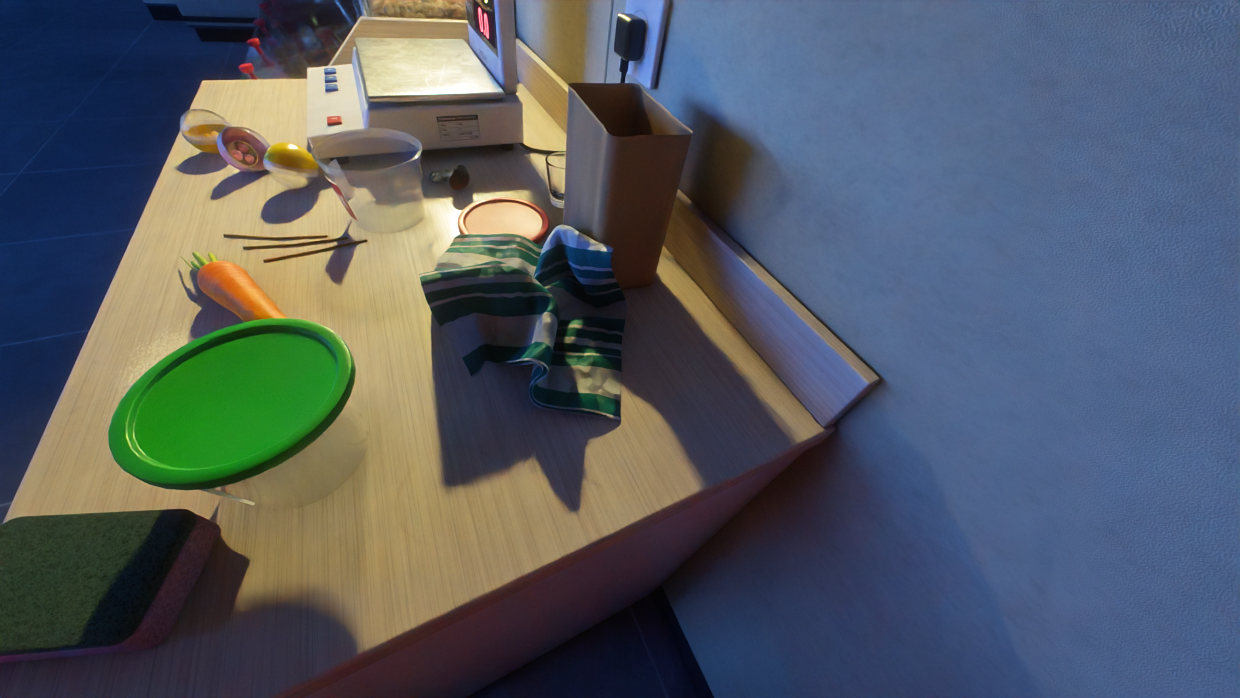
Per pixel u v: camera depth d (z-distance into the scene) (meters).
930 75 0.241
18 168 1.862
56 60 2.680
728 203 0.421
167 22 3.423
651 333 0.415
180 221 0.450
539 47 0.777
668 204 0.386
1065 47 0.191
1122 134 0.183
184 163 0.527
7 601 0.199
